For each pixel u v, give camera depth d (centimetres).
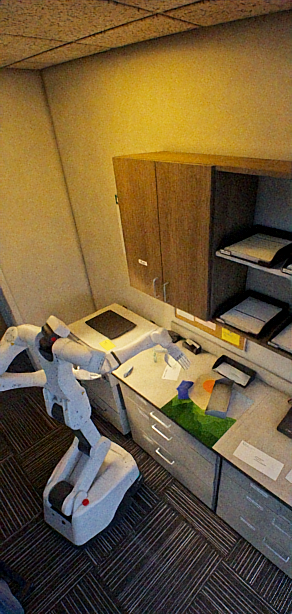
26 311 255.8
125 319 231.9
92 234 244.5
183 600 170.1
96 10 90.4
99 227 232.4
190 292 144.6
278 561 174.2
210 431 158.9
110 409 243.5
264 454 147.9
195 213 118.8
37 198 223.4
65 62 169.8
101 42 129.1
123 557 187.8
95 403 256.0
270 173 92.9
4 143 191.8
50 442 256.0
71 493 175.4
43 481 227.9
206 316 145.4
